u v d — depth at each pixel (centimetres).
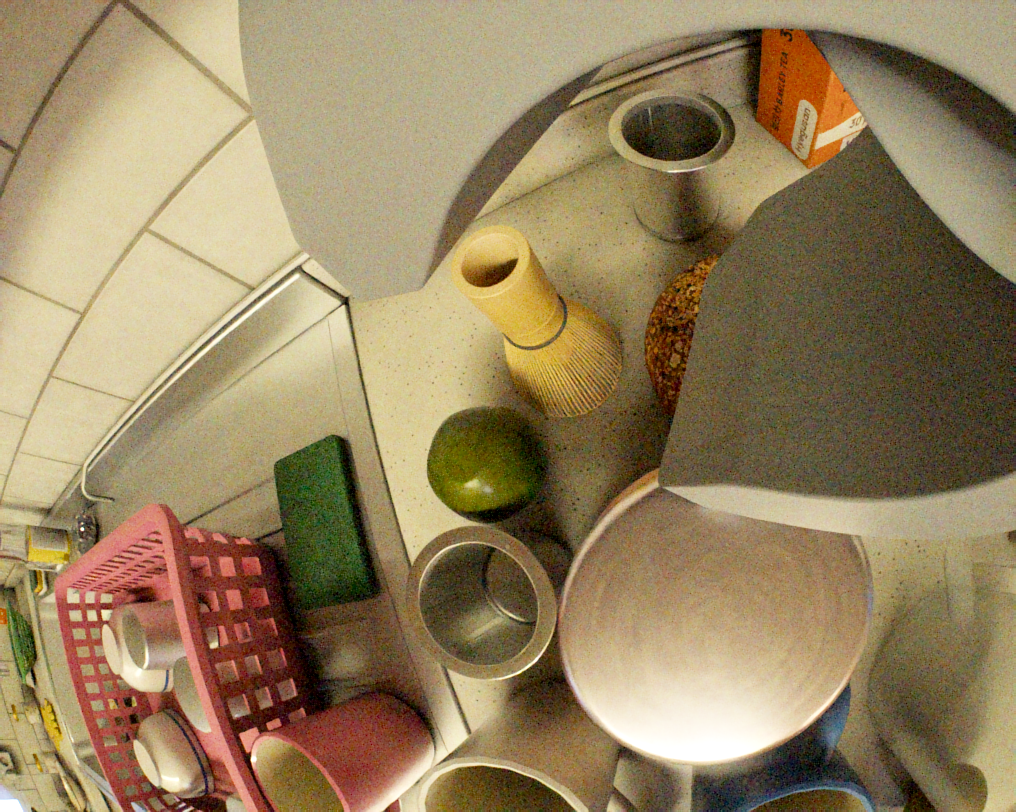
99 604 31.5
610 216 25.0
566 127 23.0
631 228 24.3
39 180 11.5
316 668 24.4
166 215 18.5
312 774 17.1
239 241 22.9
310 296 28.6
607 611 8.7
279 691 22.8
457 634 16.7
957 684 10.9
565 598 9.2
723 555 8.2
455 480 16.1
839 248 5.8
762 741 6.6
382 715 19.3
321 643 24.7
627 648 8.4
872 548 15.6
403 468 25.4
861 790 6.6
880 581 15.0
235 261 24.1
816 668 6.7
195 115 14.6
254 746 14.8
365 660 23.4
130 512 37.6
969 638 11.5
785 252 7.0
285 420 30.4
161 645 22.6
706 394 7.6
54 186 12.4
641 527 9.0
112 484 40.7
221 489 31.6
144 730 23.8
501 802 14.5
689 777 15.3
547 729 13.8
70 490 37.5
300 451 27.9
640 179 19.3
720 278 9.4
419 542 23.9
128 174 15.0
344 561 24.6
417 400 26.3
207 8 10.2
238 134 16.8
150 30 9.5
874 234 5.1
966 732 9.2
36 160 10.5
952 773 7.3
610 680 8.3
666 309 17.6
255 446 31.0
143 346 26.3
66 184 12.9
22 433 25.6
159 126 13.9
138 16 8.6
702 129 18.9
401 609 23.2
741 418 6.0
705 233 22.3
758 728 6.7
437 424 25.4
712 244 22.3
